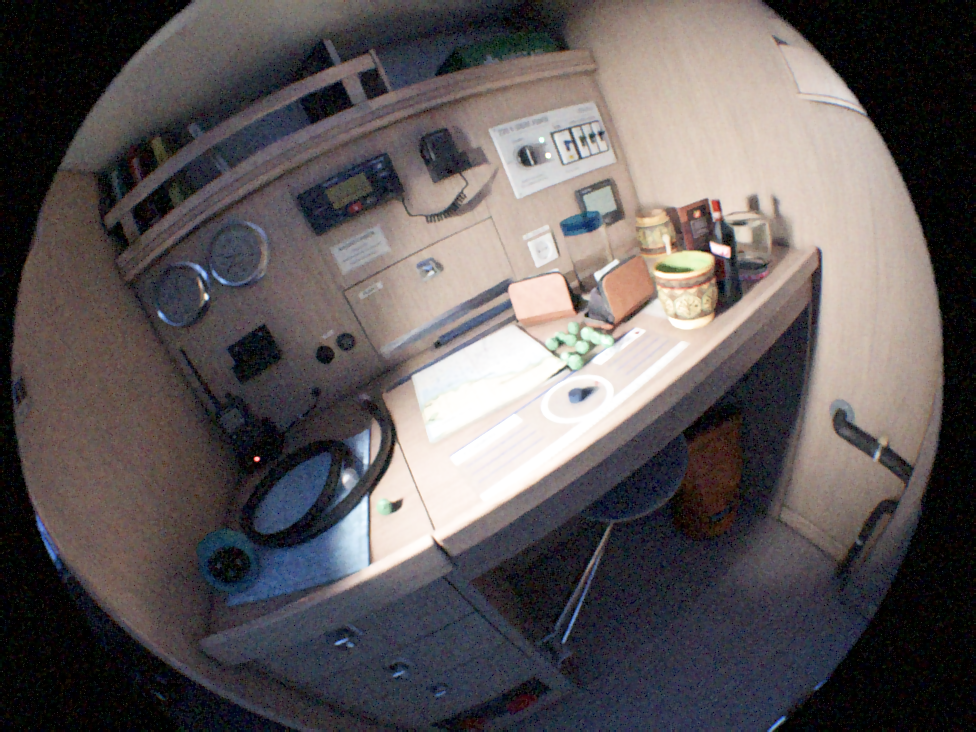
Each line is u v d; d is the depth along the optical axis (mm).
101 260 414
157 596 270
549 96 701
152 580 280
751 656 580
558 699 711
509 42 626
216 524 490
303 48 552
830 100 219
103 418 330
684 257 485
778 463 794
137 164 444
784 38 232
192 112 520
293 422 728
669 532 1045
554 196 786
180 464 479
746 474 947
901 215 232
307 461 582
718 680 578
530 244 795
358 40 639
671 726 528
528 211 777
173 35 208
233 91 559
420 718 519
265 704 298
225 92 540
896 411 388
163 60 260
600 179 812
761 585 736
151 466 401
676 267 498
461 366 643
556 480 359
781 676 461
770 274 496
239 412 608
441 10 629
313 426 699
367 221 668
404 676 405
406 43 747
